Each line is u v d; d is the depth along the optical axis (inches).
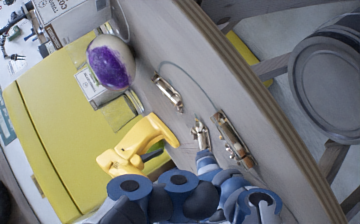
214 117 9.46
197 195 4.56
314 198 6.61
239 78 7.21
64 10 12.06
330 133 23.42
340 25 18.59
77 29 14.22
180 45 9.23
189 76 10.17
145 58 14.31
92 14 13.83
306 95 24.52
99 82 14.76
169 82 12.91
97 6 13.40
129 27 13.55
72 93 45.42
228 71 7.36
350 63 16.96
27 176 93.02
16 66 104.72
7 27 71.66
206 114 10.97
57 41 13.87
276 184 8.57
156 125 20.47
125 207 4.00
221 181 6.04
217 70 7.91
